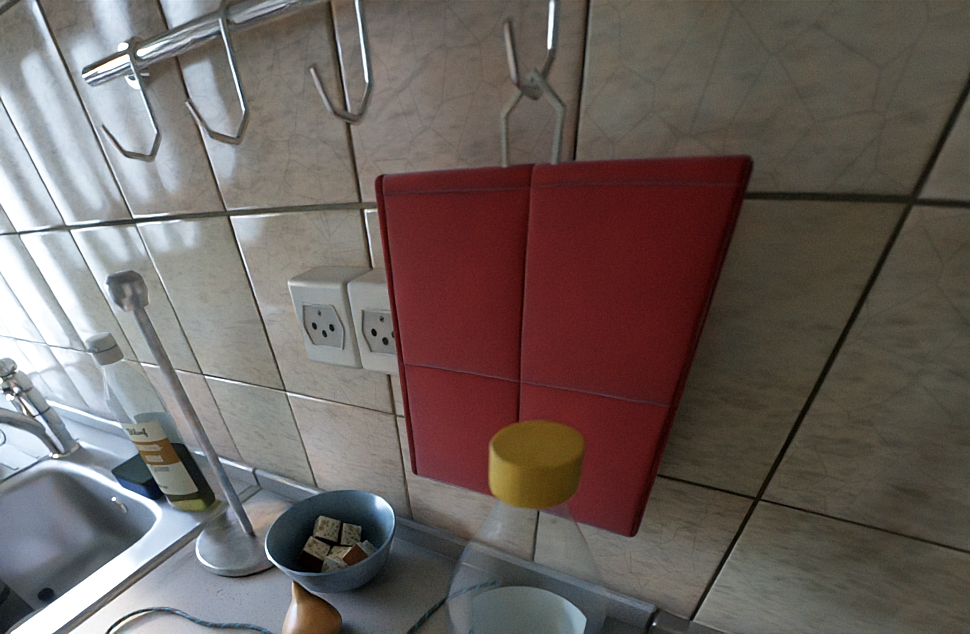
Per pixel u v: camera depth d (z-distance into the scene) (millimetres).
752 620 360
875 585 289
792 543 301
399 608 477
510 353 266
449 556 514
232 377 524
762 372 247
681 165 173
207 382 560
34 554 826
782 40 166
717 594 362
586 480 295
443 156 259
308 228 339
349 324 334
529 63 211
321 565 499
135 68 287
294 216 338
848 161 178
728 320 240
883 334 209
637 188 185
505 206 216
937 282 187
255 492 653
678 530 343
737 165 165
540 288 233
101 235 476
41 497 801
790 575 317
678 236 189
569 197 200
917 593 277
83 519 862
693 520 331
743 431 273
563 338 244
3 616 709
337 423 477
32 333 751
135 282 357
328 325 345
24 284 648
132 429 542
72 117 384
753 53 172
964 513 237
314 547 491
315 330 355
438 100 241
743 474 289
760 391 254
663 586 387
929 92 155
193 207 383
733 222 178
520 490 159
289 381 473
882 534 267
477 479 348
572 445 157
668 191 181
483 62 219
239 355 489
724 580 350
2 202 534
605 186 191
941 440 223
